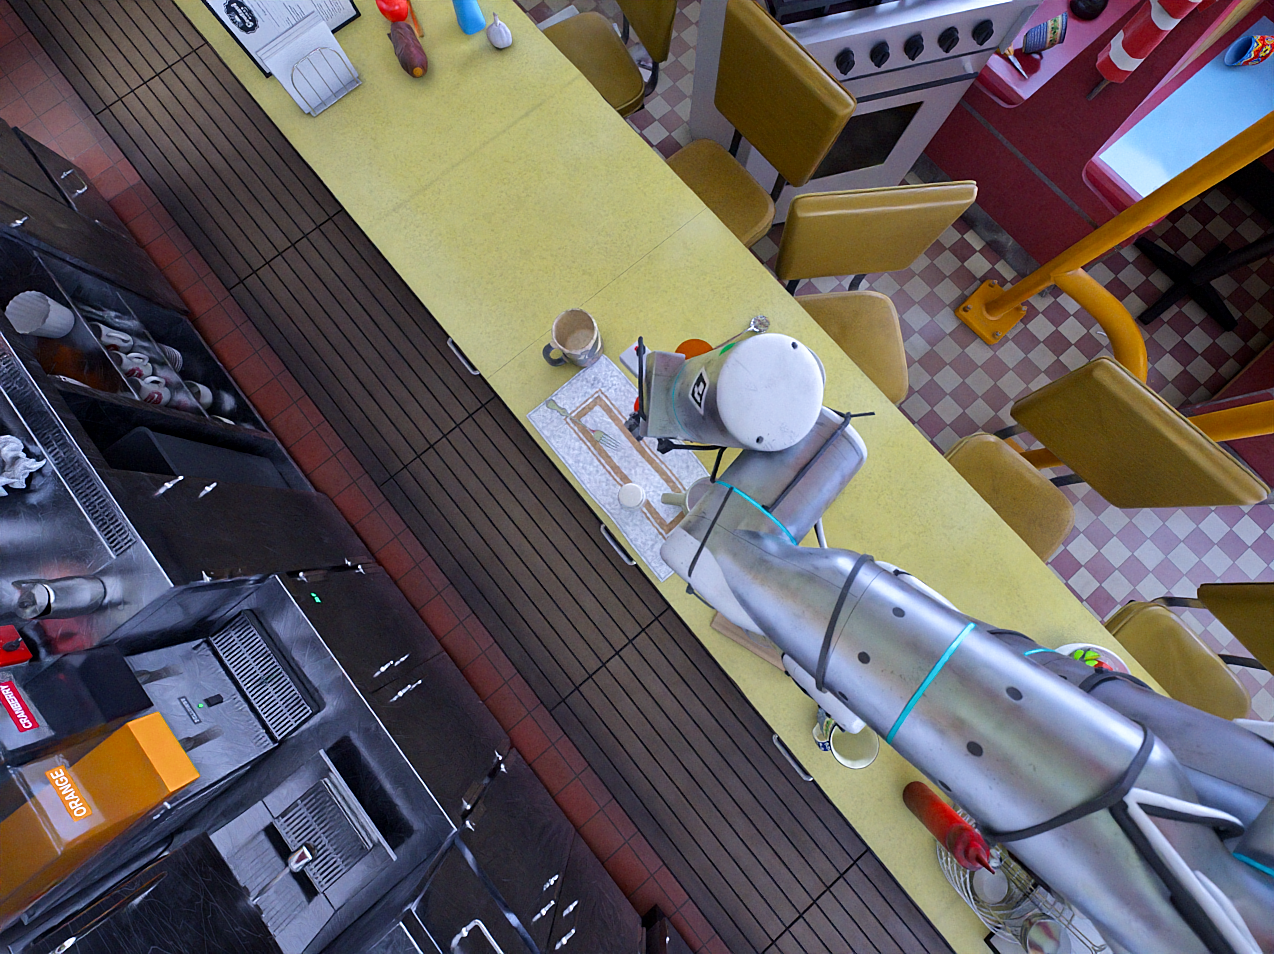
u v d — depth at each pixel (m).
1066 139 1.630
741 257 1.079
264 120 2.196
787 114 1.195
